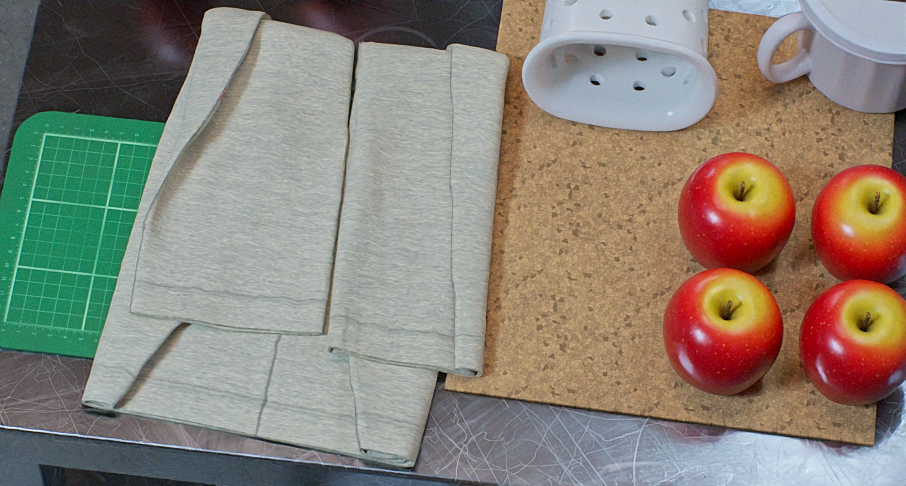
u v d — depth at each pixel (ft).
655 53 5.900
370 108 5.798
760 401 5.536
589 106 5.821
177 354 5.528
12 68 9.283
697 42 5.694
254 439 5.469
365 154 5.719
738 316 5.401
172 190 5.675
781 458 5.485
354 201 5.660
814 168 5.817
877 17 5.645
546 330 5.602
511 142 5.824
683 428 5.512
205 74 5.791
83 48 5.921
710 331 5.368
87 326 5.572
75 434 5.461
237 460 5.459
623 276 5.670
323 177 5.728
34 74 5.884
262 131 5.762
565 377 5.549
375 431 5.430
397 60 5.868
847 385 5.395
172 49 5.927
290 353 5.538
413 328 5.552
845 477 5.468
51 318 5.578
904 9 5.659
